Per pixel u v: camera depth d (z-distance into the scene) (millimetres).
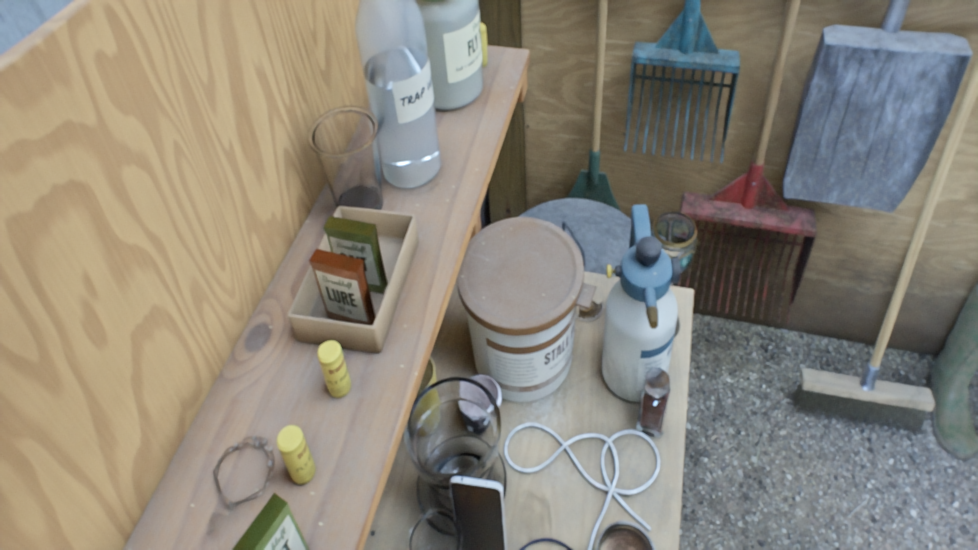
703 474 2063
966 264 2013
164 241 598
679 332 1269
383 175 877
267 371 696
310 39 799
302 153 811
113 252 541
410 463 1136
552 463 1120
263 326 733
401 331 718
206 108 632
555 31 1904
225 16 643
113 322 550
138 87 546
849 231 2051
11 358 465
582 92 1999
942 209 1923
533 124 2113
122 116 534
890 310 1916
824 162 1832
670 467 1104
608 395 1194
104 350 544
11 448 473
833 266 2146
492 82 992
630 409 1174
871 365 2021
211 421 663
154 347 601
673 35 1740
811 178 1867
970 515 1935
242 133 691
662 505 1066
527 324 1047
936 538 1900
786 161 1963
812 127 1786
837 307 2243
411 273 768
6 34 633
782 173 1991
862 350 2298
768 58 1791
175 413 639
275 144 752
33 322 477
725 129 1847
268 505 519
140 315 579
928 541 1897
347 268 664
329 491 611
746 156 1987
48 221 479
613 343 1119
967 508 1944
